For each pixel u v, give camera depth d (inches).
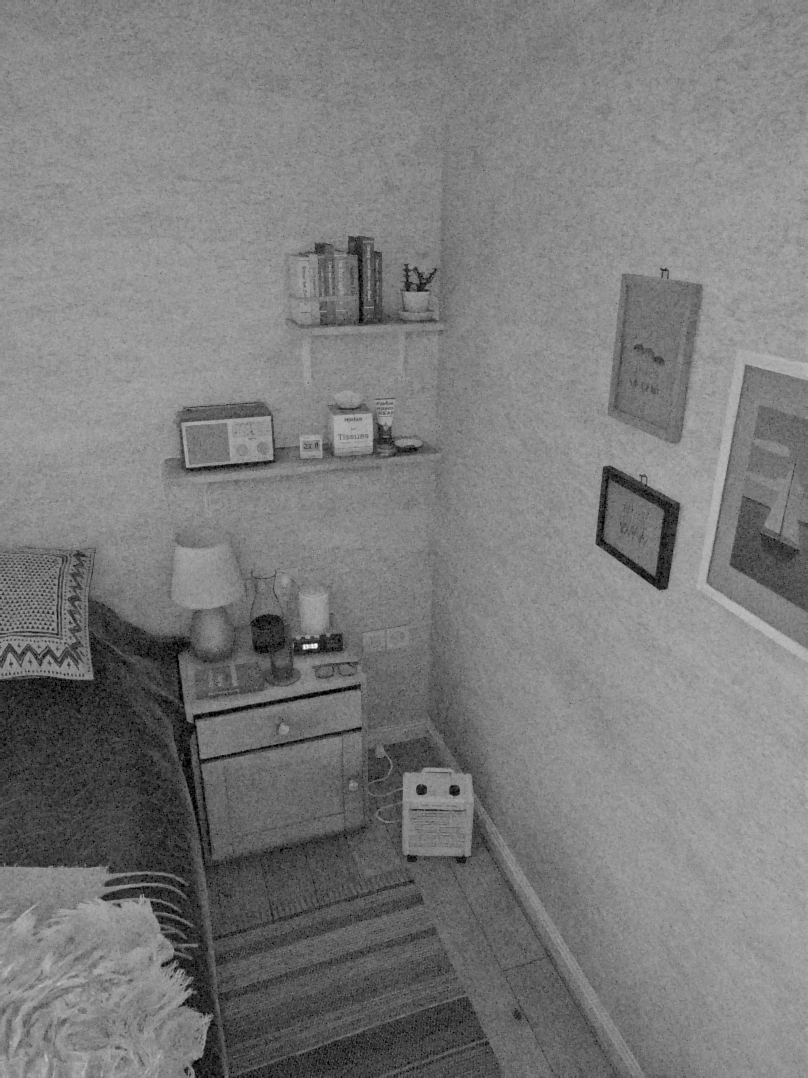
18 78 69.19
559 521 69.32
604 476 60.06
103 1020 44.79
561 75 60.23
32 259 74.91
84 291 77.43
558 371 66.23
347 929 83.64
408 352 90.94
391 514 98.50
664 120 49.77
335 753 88.22
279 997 76.46
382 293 87.26
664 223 51.01
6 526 83.69
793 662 45.11
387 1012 75.13
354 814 92.74
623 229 55.24
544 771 78.70
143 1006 46.20
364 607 102.55
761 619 46.27
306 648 90.18
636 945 65.83
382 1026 73.86
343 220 82.87
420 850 92.25
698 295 48.33
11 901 54.66
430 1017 74.71
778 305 42.89
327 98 77.87
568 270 62.76
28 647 67.94
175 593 84.82
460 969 79.63
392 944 82.00
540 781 79.90
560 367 65.84
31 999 45.24
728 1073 55.89
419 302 82.93
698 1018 58.57
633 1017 67.83
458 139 79.36
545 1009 75.76
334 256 78.30
